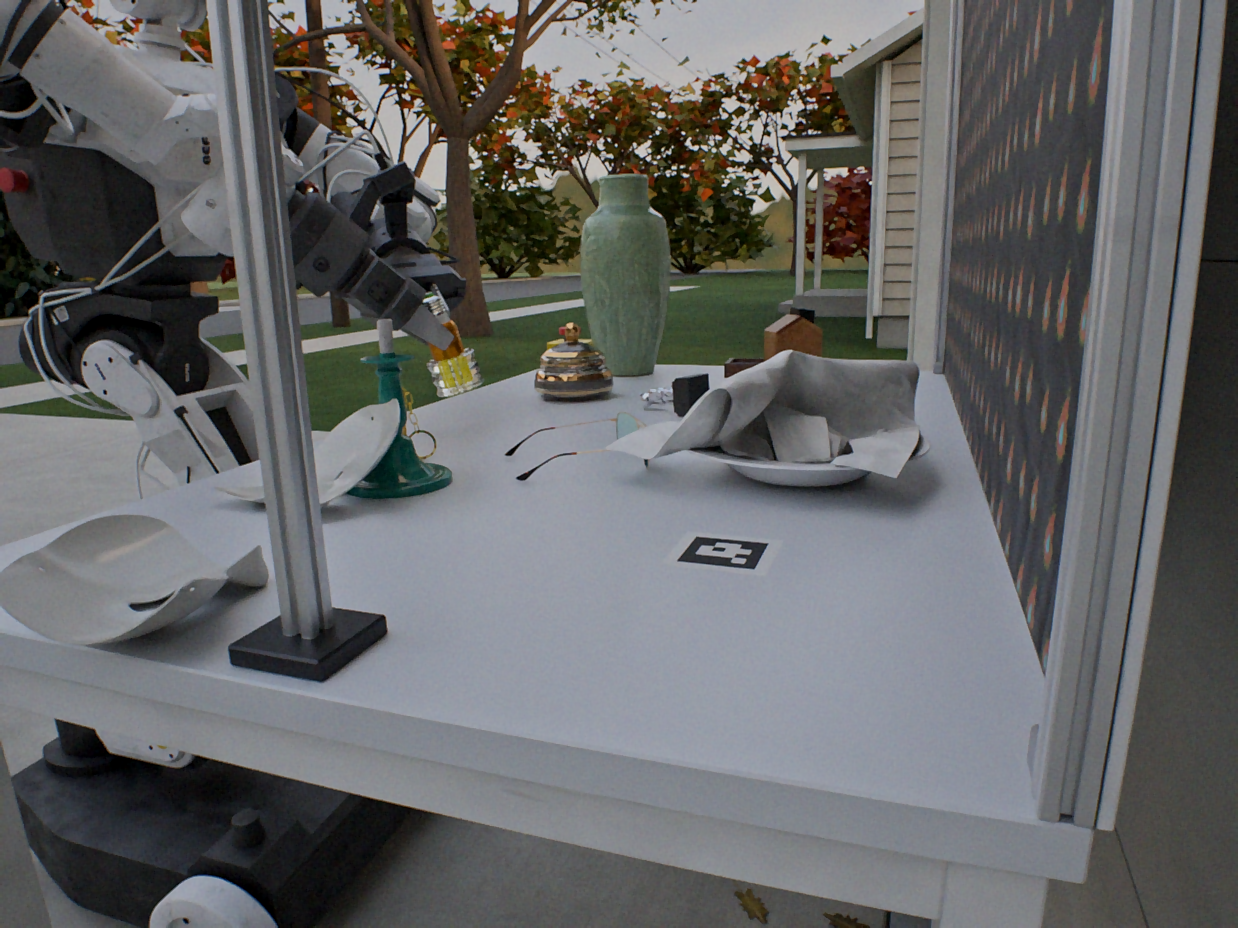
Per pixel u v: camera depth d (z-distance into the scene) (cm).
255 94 36.5
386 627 45.6
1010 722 35.5
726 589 50.9
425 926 124.3
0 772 57.8
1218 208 52.1
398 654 43.4
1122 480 25.8
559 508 68.3
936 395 117.5
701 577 52.9
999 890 31.3
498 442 93.8
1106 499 26.3
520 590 51.5
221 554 59.1
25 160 106.6
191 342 118.6
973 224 95.1
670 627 45.8
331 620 44.1
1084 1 37.7
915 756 33.3
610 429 99.3
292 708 40.1
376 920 125.5
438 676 41.0
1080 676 27.5
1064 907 80.1
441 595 51.0
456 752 37.3
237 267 38.5
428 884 133.1
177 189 106.7
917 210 289.3
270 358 39.1
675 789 33.8
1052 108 45.6
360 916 126.3
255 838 112.0
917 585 50.6
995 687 38.4
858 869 33.1
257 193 37.2
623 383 135.5
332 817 121.8
